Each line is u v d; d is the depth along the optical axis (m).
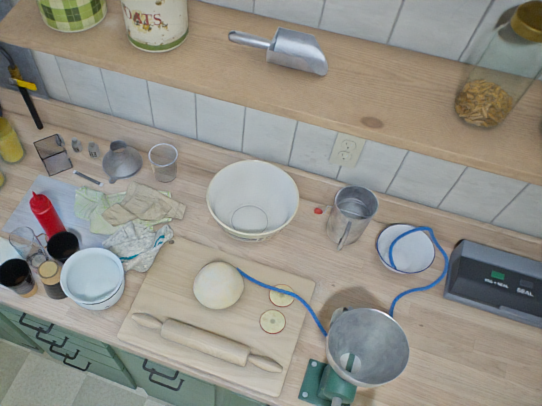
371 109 0.807
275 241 1.283
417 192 1.184
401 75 0.842
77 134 1.460
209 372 1.106
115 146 1.370
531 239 1.161
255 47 0.851
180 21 0.843
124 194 1.355
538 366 1.123
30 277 1.151
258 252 1.269
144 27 0.830
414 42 0.860
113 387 2.036
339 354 0.908
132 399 2.013
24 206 1.342
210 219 1.317
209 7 0.931
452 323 1.173
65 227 1.310
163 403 2.004
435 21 0.815
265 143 1.231
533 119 0.793
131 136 1.381
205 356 1.123
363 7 0.838
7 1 1.111
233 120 1.201
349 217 1.153
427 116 0.798
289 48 0.860
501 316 1.180
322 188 1.271
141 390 2.029
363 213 1.258
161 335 1.113
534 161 0.754
